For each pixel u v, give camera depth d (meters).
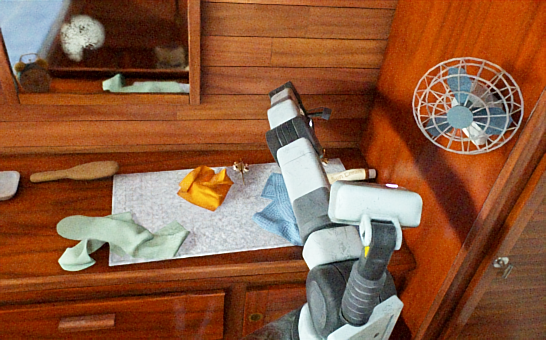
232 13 1.202
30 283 0.992
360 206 0.474
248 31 1.239
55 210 1.198
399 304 0.558
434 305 1.105
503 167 0.855
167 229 1.176
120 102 1.285
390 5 1.259
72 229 1.151
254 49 1.275
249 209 1.265
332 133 1.502
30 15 1.114
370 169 1.404
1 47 1.140
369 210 0.474
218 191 1.305
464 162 0.970
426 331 1.153
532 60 0.777
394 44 1.278
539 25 0.760
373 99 1.428
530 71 0.782
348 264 0.739
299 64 1.326
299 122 0.958
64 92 1.251
